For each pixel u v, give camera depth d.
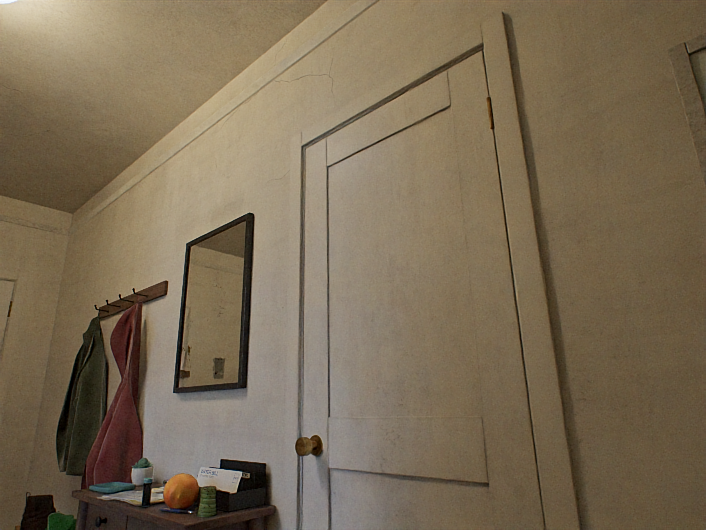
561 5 1.096
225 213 1.982
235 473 1.405
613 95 0.970
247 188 1.901
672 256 0.839
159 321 2.200
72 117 2.445
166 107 2.387
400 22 1.473
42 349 3.282
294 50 1.834
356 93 1.549
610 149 0.952
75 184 3.164
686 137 0.862
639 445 0.814
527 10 1.158
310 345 1.448
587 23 1.042
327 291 1.449
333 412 1.335
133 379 2.163
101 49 1.991
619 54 0.979
